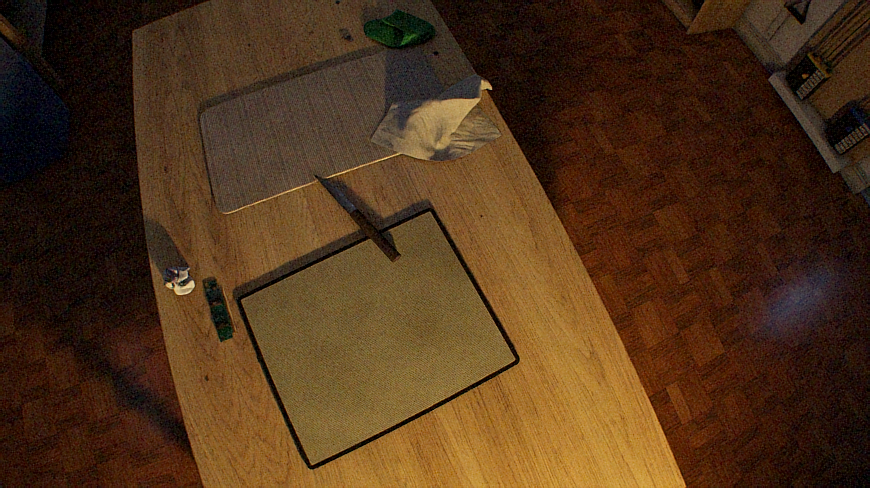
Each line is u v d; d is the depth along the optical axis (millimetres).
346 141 877
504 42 2001
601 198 1730
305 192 839
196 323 745
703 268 1645
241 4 1023
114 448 1325
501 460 689
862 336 1564
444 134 873
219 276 776
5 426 1309
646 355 1520
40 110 1544
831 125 1740
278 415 700
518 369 741
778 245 1699
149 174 844
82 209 1633
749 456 1392
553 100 1890
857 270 1677
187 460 1335
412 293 776
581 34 2052
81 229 1602
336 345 740
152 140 873
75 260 1555
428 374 730
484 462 688
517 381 735
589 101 1899
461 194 850
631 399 728
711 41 2120
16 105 1399
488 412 716
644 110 1902
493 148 888
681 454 1399
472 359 741
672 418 1443
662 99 1934
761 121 1940
